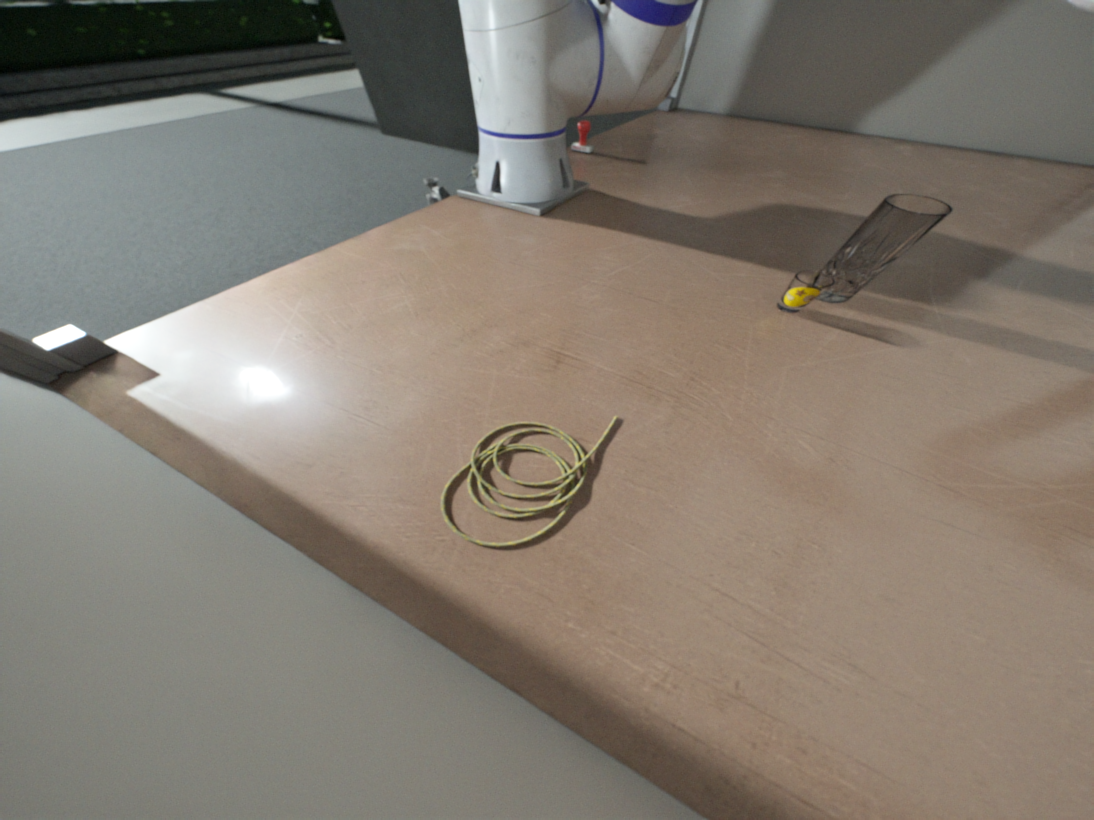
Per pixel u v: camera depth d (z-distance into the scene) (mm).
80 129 3070
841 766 215
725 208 708
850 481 335
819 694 236
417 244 595
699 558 289
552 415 377
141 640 114
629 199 726
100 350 409
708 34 1027
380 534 296
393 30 2400
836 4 886
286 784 93
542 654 247
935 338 469
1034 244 639
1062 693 239
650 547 294
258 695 117
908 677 243
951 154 949
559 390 399
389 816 99
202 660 119
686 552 292
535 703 230
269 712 113
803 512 315
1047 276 572
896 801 206
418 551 288
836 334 470
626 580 278
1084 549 300
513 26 467
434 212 671
